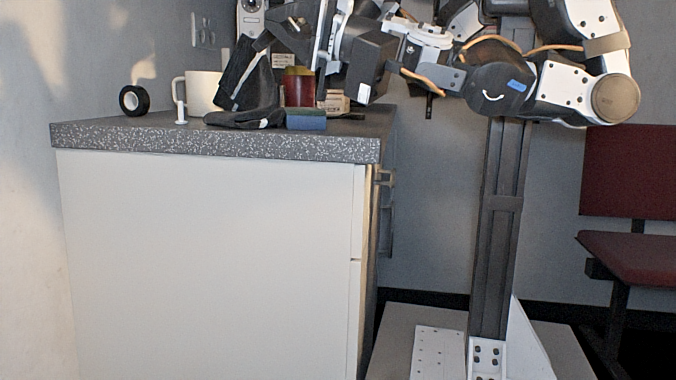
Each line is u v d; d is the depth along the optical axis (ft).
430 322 3.283
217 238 2.479
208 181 2.415
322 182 2.324
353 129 2.568
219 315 2.581
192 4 3.984
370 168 2.666
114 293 2.652
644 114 5.769
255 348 2.592
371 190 2.891
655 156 5.626
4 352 2.257
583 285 6.348
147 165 2.447
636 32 5.585
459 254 6.513
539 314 6.489
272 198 2.382
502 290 2.557
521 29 2.233
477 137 6.129
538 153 6.058
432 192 6.379
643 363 5.541
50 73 2.441
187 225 2.488
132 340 2.705
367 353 3.681
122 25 3.029
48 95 2.437
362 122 3.038
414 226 6.522
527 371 2.591
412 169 6.351
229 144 2.319
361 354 2.892
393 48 1.567
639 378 5.250
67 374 2.710
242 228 2.444
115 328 2.704
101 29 2.825
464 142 6.168
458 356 2.824
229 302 2.553
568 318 6.440
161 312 2.633
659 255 4.971
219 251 2.494
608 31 1.705
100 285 2.655
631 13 5.549
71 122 2.504
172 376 2.718
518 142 2.375
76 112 2.653
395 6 2.755
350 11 1.745
